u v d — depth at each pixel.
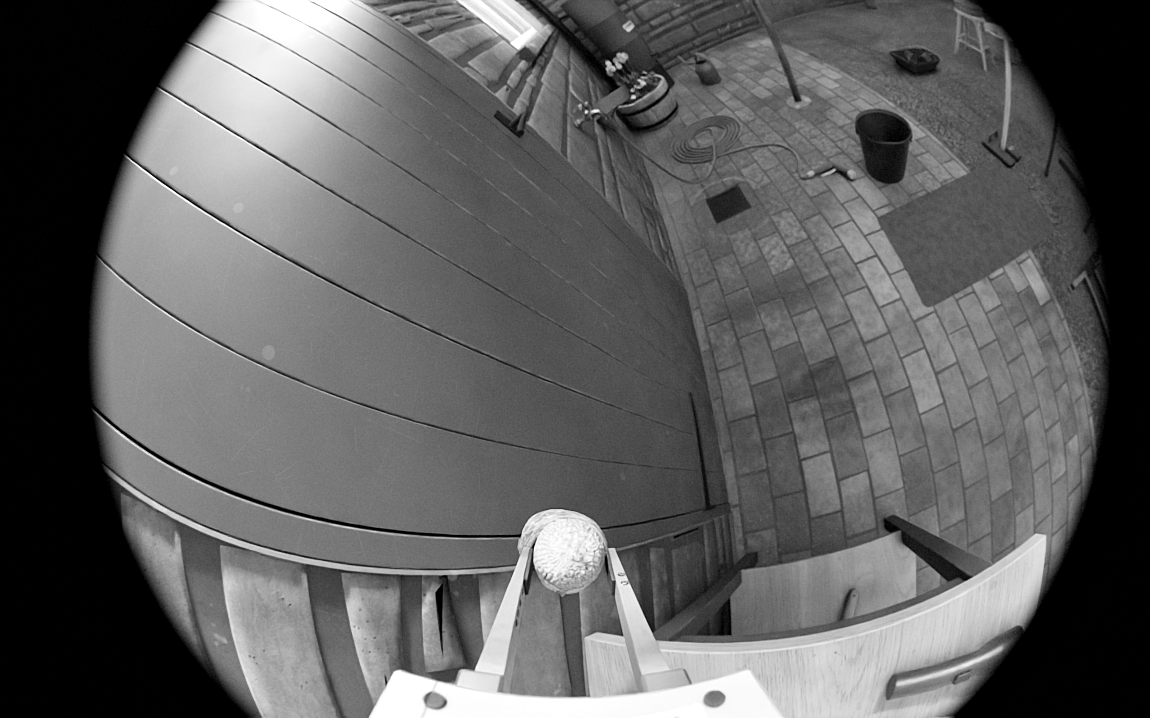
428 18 0.494
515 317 0.463
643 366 0.765
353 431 0.223
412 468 0.260
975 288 0.574
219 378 0.122
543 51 1.256
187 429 0.082
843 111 1.130
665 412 0.780
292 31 0.151
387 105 0.343
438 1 0.554
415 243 0.349
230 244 0.142
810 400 0.938
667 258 1.374
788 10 1.579
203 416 0.100
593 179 0.966
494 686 0.054
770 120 1.447
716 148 1.617
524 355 0.452
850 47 1.150
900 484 0.626
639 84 1.844
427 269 0.355
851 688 0.104
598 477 0.484
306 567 0.137
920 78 0.748
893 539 0.445
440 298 0.361
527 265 0.529
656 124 2.040
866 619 0.201
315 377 0.208
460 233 0.421
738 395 1.115
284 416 0.171
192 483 0.071
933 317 0.696
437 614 0.204
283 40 0.143
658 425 0.724
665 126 2.047
